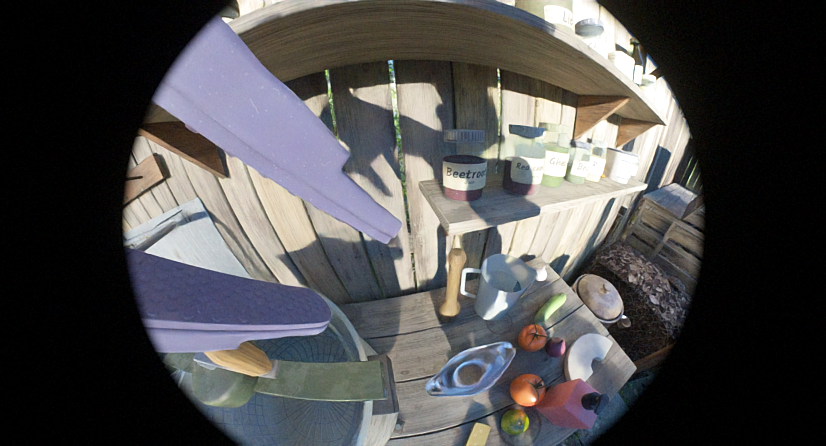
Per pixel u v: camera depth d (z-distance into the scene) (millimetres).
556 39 109
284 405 192
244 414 115
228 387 68
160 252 283
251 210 346
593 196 282
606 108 249
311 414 189
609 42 203
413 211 450
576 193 295
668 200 617
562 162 281
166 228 169
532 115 355
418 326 470
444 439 188
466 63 271
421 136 353
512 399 241
